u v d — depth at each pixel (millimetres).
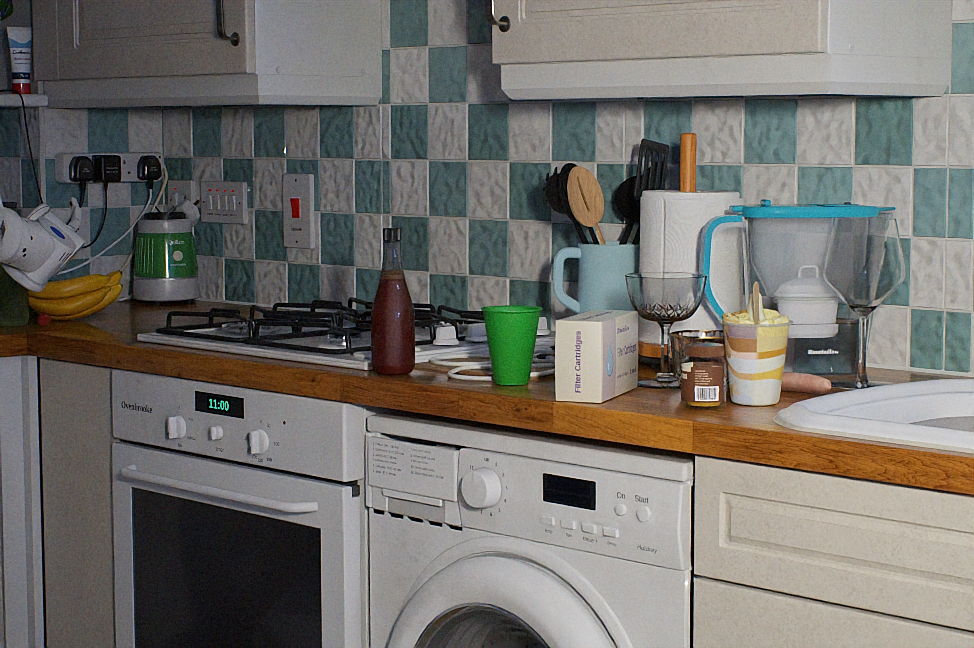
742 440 2299
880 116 2849
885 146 2846
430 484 2715
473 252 3474
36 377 3424
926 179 2801
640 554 2455
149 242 3925
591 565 2527
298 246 3806
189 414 3085
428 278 3564
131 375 3191
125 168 4017
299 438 2892
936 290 2802
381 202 3640
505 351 2664
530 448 2585
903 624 2181
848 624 2234
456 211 3497
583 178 2994
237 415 2995
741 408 2455
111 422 3275
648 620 2464
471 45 3443
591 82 2859
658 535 2423
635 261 3034
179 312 3258
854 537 2219
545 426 2527
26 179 3951
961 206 2763
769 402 2474
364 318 3258
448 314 3531
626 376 2599
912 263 2828
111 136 4024
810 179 2945
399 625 2731
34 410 3426
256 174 3899
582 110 3263
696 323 2849
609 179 3232
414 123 3559
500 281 3431
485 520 2649
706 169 3085
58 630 3440
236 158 3945
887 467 2157
